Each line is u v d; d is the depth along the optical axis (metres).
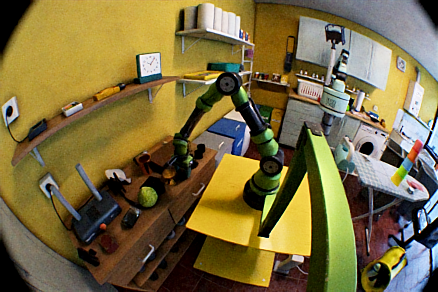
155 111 0.919
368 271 0.563
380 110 1.655
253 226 0.531
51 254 0.214
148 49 0.679
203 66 1.235
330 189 0.111
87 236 0.348
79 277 0.299
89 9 0.247
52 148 0.341
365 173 0.635
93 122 0.535
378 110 1.681
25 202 0.171
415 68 0.751
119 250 0.388
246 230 0.516
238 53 1.809
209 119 1.659
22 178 0.173
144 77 0.607
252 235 0.498
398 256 0.380
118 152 0.727
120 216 0.515
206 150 0.965
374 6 0.472
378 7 0.432
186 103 1.201
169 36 0.768
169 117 1.066
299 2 1.343
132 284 0.479
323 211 0.095
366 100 1.749
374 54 1.122
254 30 2.061
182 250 0.983
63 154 0.403
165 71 0.873
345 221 0.082
